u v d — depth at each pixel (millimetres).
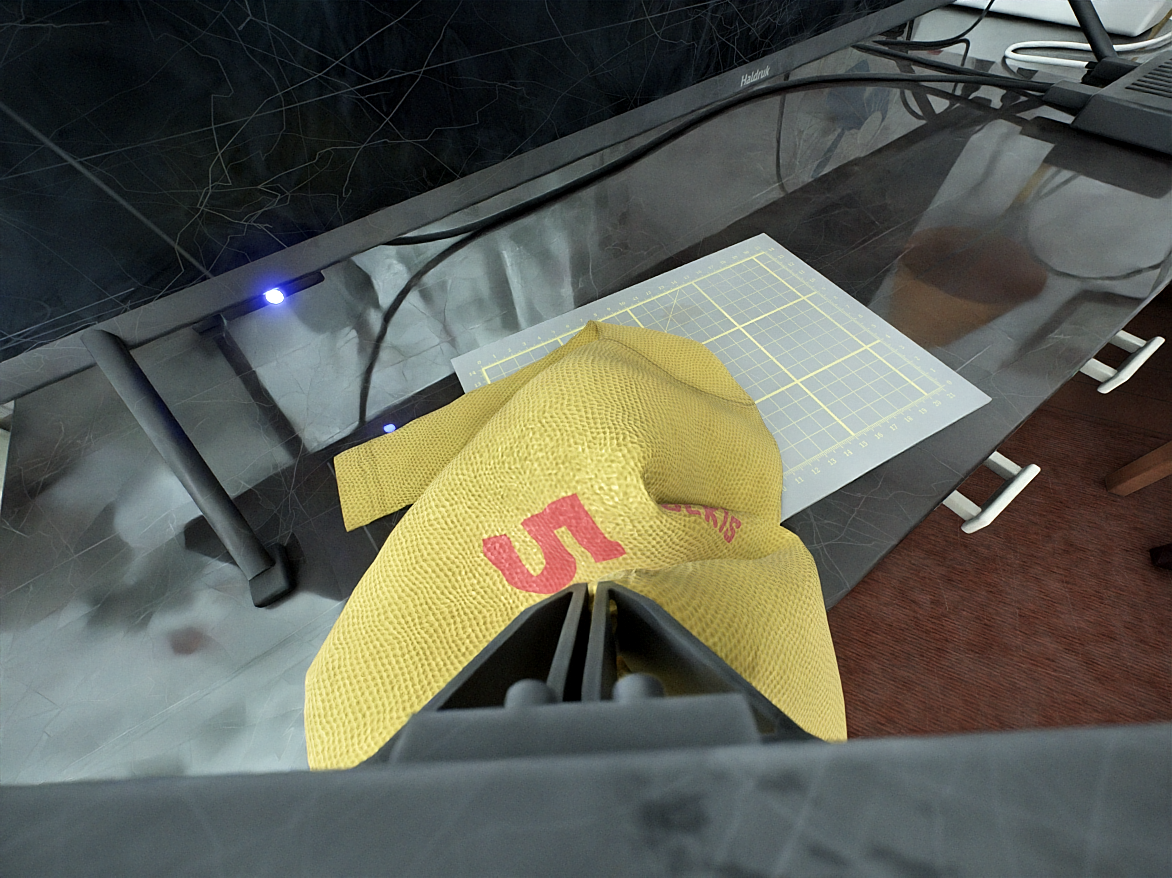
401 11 166
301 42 156
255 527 208
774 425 215
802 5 272
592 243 317
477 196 232
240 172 170
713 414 176
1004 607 793
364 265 323
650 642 76
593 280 293
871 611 805
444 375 254
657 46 235
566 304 281
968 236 289
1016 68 428
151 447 240
